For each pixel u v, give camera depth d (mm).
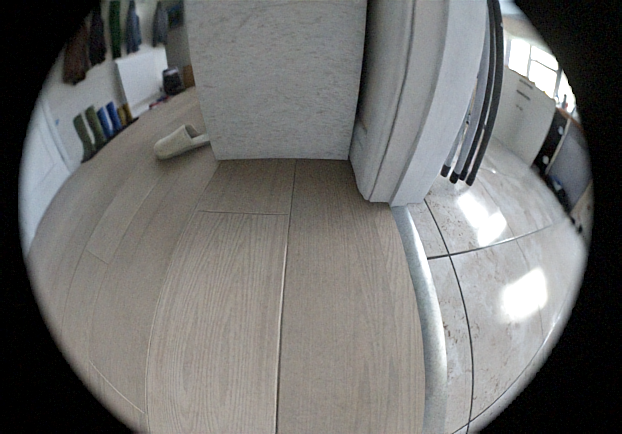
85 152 564
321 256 241
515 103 579
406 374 116
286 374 130
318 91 291
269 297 198
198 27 170
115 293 151
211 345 145
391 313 179
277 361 142
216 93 284
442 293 186
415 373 113
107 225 247
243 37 204
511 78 485
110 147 654
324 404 101
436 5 66
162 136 584
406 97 171
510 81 513
